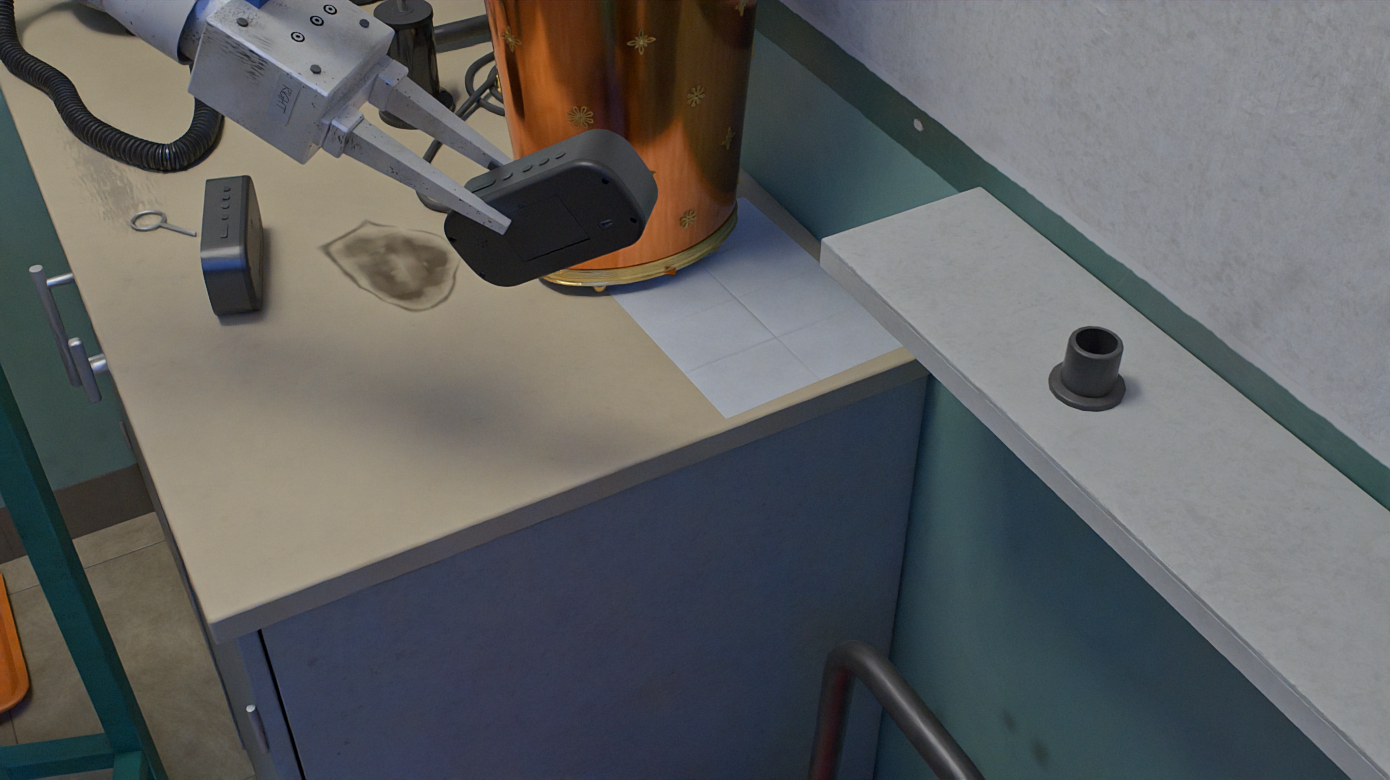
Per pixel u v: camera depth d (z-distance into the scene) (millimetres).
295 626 977
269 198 1291
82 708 1930
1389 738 672
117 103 1414
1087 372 831
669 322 1159
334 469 1034
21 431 1414
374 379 1107
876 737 1466
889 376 1125
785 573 1220
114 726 1686
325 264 1217
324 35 857
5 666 1978
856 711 1415
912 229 976
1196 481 797
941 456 1185
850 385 1108
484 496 1014
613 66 1037
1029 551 1114
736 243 1239
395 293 1186
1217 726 976
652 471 1054
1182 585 747
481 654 1089
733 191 1208
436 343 1140
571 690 1170
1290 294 795
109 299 1182
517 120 1086
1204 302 856
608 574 1107
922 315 907
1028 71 931
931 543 1247
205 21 827
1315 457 812
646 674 1208
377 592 997
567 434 1062
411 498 1013
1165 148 844
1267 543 763
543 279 1202
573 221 865
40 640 2016
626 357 1127
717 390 1097
